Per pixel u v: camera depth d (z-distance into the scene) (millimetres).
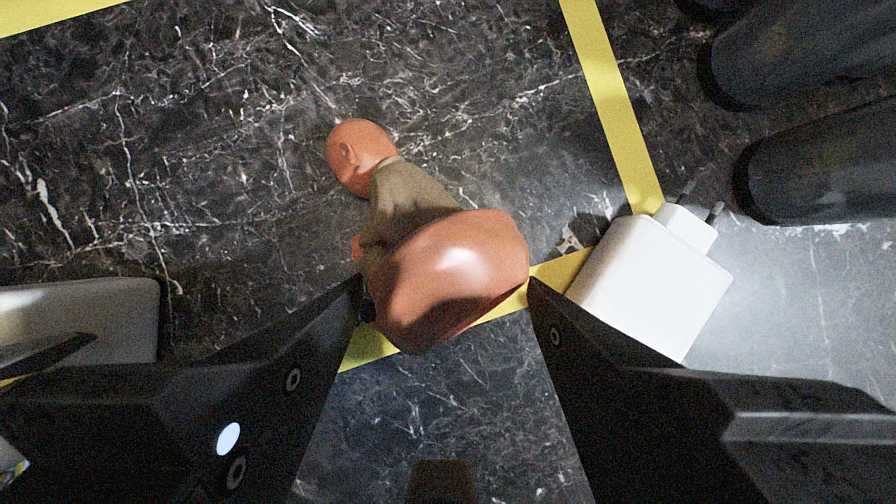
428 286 88
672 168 180
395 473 169
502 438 172
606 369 74
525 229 176
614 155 179
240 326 168
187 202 169
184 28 172
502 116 178
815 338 180
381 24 177
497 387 172
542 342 109
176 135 170
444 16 178
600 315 148
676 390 55
